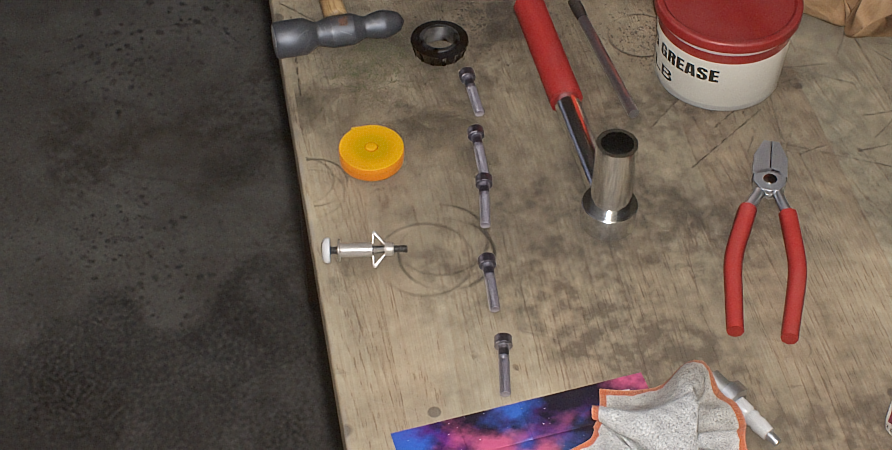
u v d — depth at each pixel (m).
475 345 1.095
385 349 1.092
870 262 1.153
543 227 1.172
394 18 1.295
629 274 1.142
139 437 2.129
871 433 1.050
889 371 1.086
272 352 2.231
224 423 2.147
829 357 1.093
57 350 2.228
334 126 1.242
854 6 1.315
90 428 2.138
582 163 1.192
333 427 2.146
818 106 1.266
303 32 1.276
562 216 1.180
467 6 1.344
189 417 2.153
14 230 2.381
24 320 2.264
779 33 1.210
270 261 2.347
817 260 1.154
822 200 1.195
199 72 2.629
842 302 1.127
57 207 2.415
